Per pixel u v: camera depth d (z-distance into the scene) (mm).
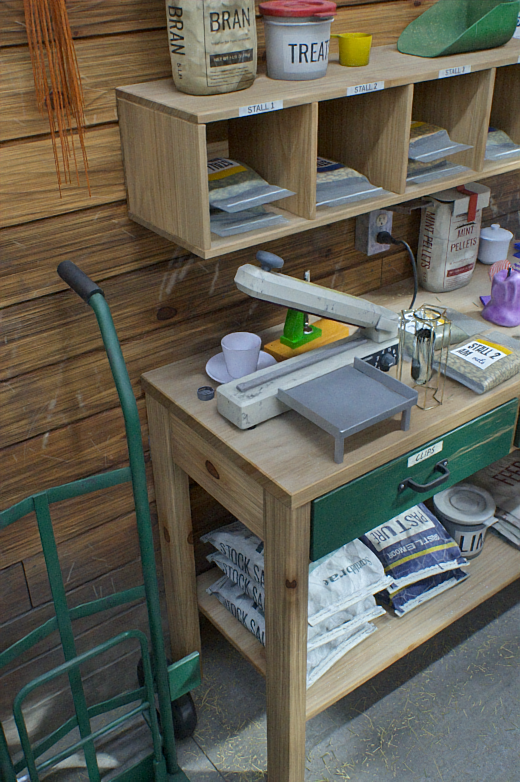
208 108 1260
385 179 1583
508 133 1851
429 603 1962
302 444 1472
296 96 1326
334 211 1493
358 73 1471
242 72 1342
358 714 2019
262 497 1467
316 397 1495
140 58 1416
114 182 1484
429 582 1976
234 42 1309
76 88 1291
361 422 1394
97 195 1474
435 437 1551
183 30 1276
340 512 1453
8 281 1440
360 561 1790
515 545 2119
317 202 1537
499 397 1621
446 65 1521
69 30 1268
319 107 1668
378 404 1472
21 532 1685
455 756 1918
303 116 1377
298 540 1425
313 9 1355
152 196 1424
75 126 1397
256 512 1504
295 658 1576
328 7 1370
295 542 1422
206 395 1595
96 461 1726
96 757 1750
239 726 1996
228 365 1643
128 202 1506
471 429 1603
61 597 1497
